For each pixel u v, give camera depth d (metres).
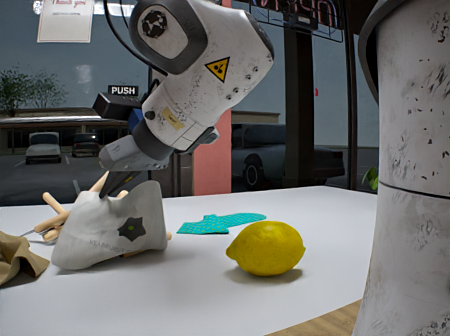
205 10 0.363
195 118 0.403
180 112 0.398
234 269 0.457
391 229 0.118
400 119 0.112
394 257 0.114
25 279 0.372
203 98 0.392
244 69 0.371
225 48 0.363
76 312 0.309
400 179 0.113
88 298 0.346
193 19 0.356
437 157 0.095
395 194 0.117
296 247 0.410
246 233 0.421
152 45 0.366
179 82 0.393
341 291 0.369
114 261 0.473
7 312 0.281
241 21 0.355
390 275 0.116
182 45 0.360
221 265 0.473
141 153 0.444
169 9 0.347
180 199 1.015
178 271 0.447
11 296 0.319
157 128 0.411
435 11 0.088
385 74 0.122
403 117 0.110
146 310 0.331
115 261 0.474
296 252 0.410
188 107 0.395
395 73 0.113
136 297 0.360
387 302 0.112
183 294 0.375
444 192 0.093
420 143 0.102
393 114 0.117
